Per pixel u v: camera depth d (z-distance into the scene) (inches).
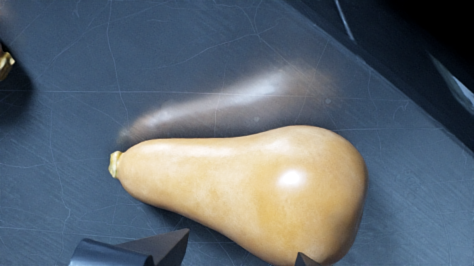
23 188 14.12
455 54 25.65
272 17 11.55
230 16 11.60
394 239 14.26
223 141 12.09
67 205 14.31
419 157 13.02
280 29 11.68
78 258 7.15
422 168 13.16
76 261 7.14
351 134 12.85
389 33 17.64
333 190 10.98
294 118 12.74
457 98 17.49
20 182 14.03
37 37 12.04
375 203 13.75
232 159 11.65
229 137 13.09
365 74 12.07
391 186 13.48
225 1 11.43
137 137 13.22
